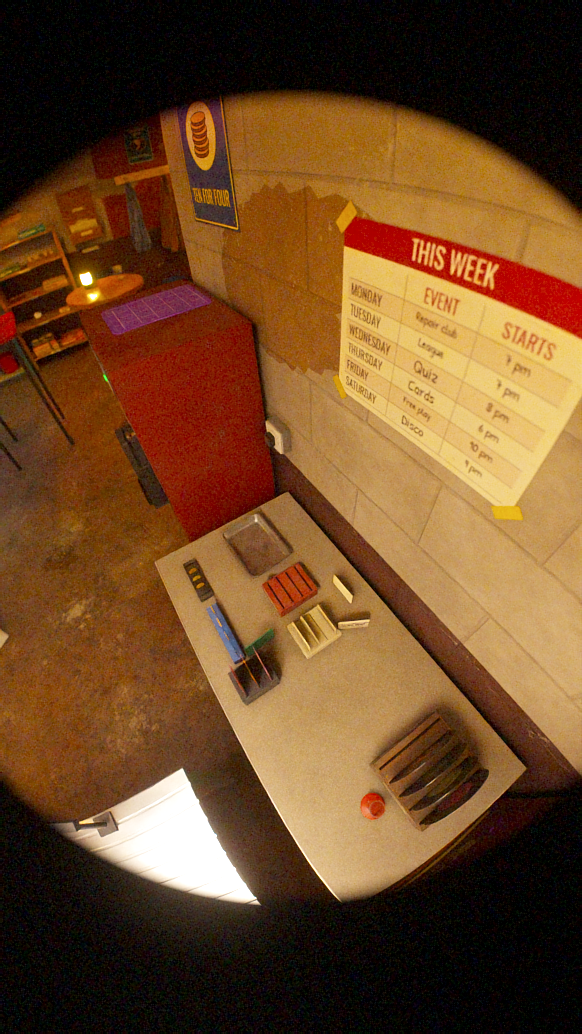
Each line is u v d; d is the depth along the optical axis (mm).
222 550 1163
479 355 437
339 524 1091
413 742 735
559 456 404
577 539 428
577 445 378
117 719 1618
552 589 498
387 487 769
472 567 643
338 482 963
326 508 1121
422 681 874
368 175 433
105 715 1630
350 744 795
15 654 1833
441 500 636
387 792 723
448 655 869
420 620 917
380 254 490
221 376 953
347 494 949
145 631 1907
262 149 573
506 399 433
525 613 569
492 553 581
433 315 467
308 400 895
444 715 818
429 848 637
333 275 599
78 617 1973
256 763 780
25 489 2677
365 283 545
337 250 560
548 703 603
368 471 805
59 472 2774
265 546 1161
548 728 629
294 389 934
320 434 924
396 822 682
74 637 1895
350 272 560
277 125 508
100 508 2499
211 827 823
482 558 608
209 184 787
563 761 617
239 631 989
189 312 966
